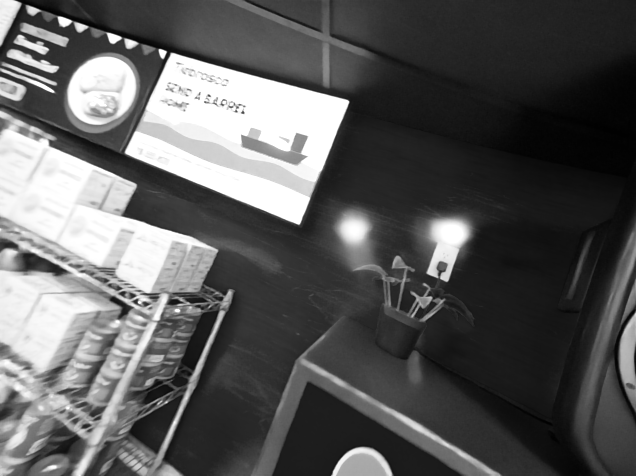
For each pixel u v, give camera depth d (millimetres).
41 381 882
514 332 817
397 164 983
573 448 375
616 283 394
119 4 1075
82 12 1264
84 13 1254
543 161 881
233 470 924
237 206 1095
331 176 1030
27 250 979
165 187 1189
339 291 950
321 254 986
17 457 730
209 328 1031
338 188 1016
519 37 576
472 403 533
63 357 786
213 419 968
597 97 636
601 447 385
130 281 742
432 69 725
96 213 821
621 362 389
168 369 897
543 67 614
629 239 401
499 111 765
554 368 785
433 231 916
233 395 967
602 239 501
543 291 820
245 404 953
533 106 712
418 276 902
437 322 866
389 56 742
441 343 853
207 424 970
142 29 1161
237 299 1027
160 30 1107
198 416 982
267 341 974
